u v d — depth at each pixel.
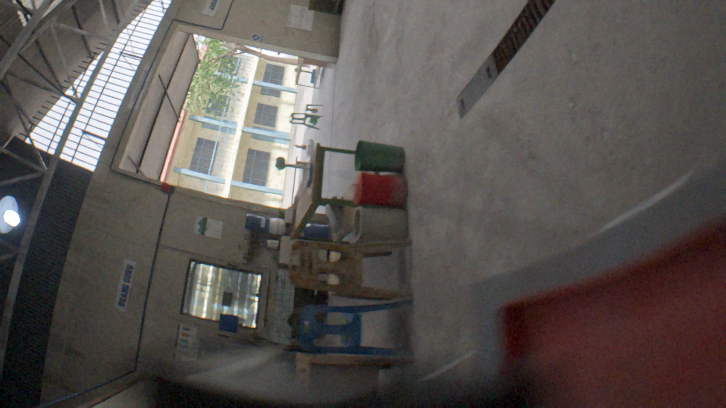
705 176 0.170
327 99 8.769
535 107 1.557
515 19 1.910
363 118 4.855
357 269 2.205
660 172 0.780
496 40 2.062
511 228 1.429
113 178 4.926
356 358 1.879
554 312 0.258
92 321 2.997
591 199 1.036
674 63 0.849
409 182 2.806
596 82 1.205
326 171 6.808
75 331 2.732
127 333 3.099
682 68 0.811
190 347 3.296
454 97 2.434
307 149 9.649
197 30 7.928
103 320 3.094
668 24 0.904
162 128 8.017
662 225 0.193
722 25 0.679
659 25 0.944
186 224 4.815
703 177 0.171
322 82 10.543
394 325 2.157
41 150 4.748
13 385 1.411
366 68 5.329
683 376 0.079
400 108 3.488
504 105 1.821
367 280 3.048
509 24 1.957
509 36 1.958
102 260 3.829
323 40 8.635
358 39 6.412
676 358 0.098
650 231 0.202
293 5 9.237
